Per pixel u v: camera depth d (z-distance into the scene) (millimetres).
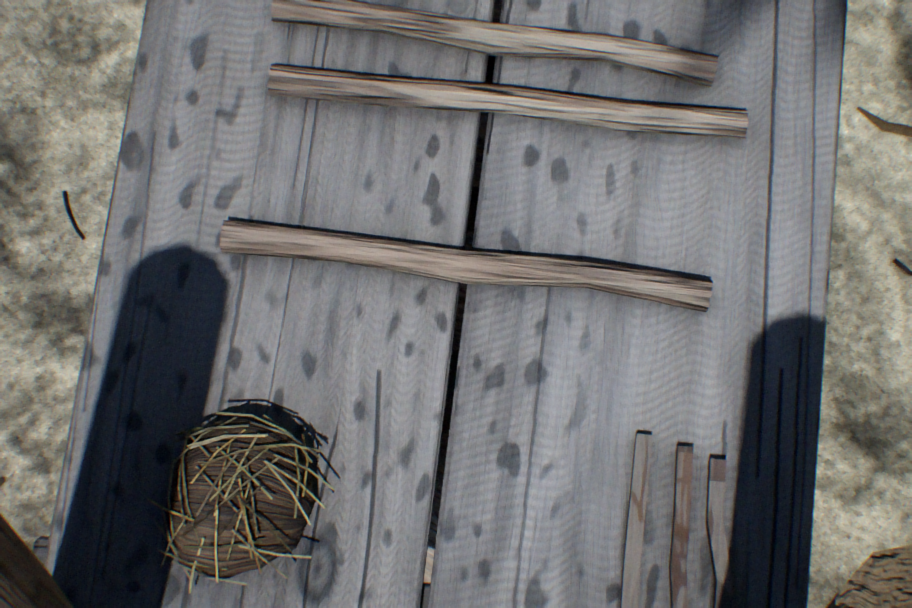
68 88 1858
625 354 1162
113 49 1871
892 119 1869
